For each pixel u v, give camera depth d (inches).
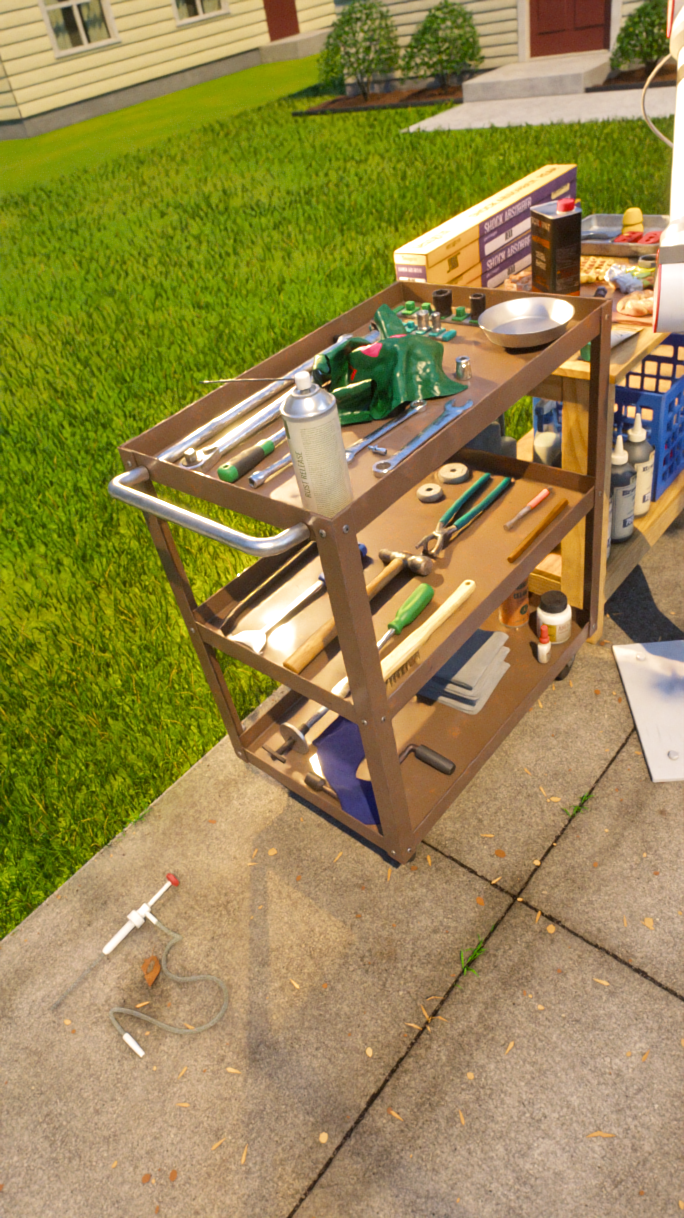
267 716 63.40
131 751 72.38
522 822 59.27
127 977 55.40
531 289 68.63
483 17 322.45
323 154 276.57
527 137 240.42
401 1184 43.21
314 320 149.04
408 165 239.03
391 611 52.26
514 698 61.66
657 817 57.54
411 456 38.33
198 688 74.01
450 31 329.69
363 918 55.66
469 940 53.07
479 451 63.11
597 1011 48.20
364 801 56.06
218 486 40.27
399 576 54.98
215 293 173.08
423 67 336.99
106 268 212.55
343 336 54.08
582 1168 42.31
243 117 397.89
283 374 52.77
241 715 73.21
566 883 54.92
